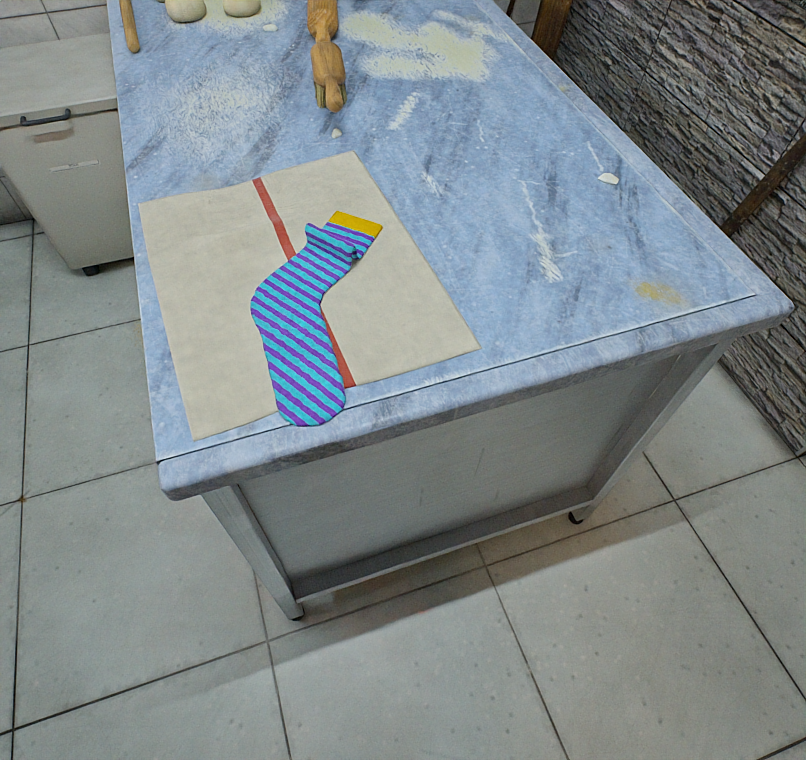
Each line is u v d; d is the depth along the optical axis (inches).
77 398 71.94
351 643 55.66
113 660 54.72
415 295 32.32
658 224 35.96
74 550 60.82
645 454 67.67
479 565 60.05
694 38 65.94
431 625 56.64
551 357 29.63
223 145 40.71
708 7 63.12
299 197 37.32
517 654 55.15
